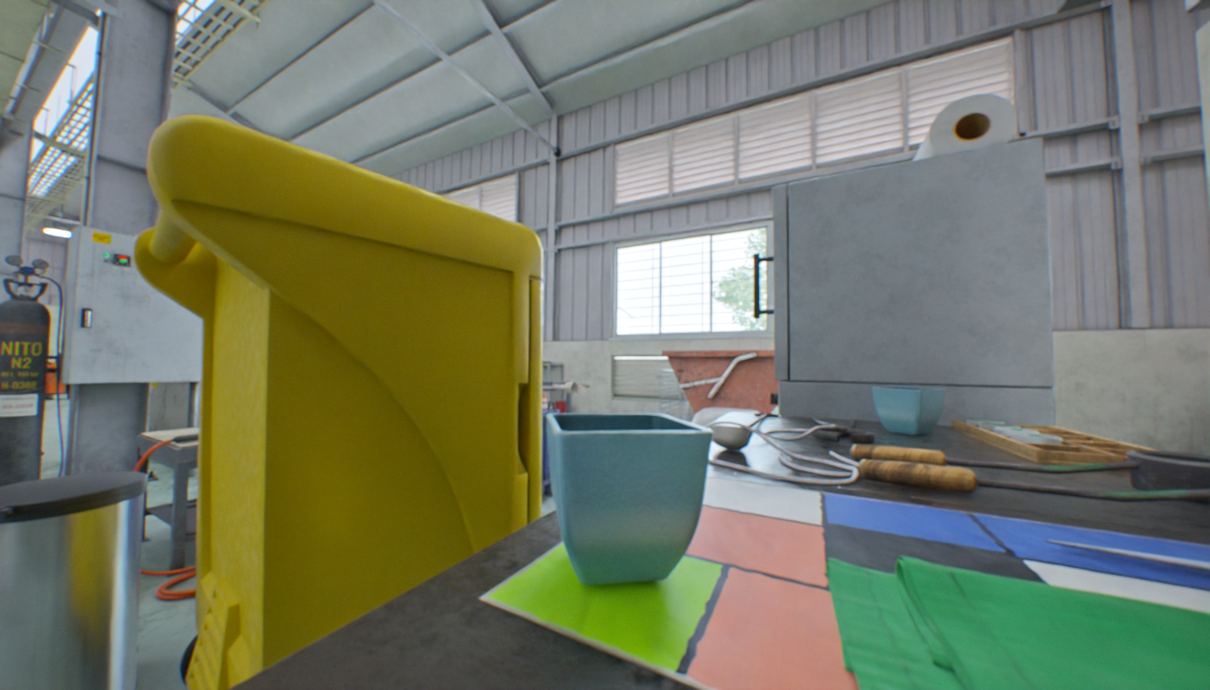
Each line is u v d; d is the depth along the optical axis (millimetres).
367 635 175
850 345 1016
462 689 146
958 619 175
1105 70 4441
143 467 1966
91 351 2497
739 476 444
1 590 843
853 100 5555
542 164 8292
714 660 162
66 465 2692
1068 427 4352
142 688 1075
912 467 403
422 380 779
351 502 690
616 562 207
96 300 2517
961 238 919
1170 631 159
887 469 411
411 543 773
